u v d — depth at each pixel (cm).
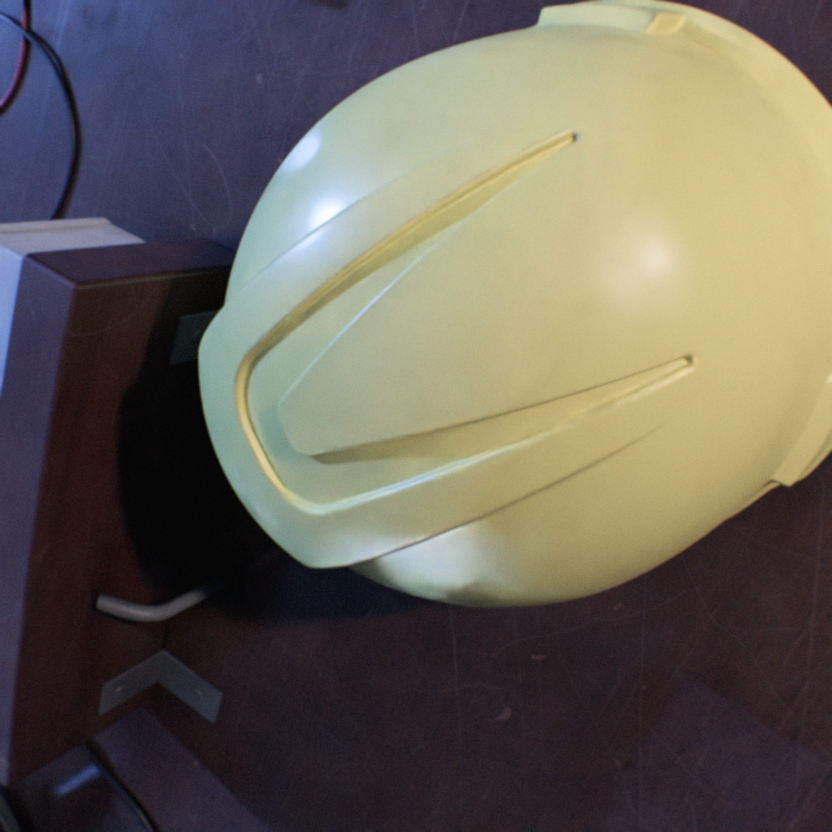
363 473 27.1
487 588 29.3
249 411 29.6
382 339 25.1
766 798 40.7
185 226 49.7
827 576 37.6
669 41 29.0
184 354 45.4
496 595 29.8
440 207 24.7
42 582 43.7
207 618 54.9
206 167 48.3
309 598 50.8
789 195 26.5
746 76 29.2
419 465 26.1
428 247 24.8
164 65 48.4
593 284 23.8
